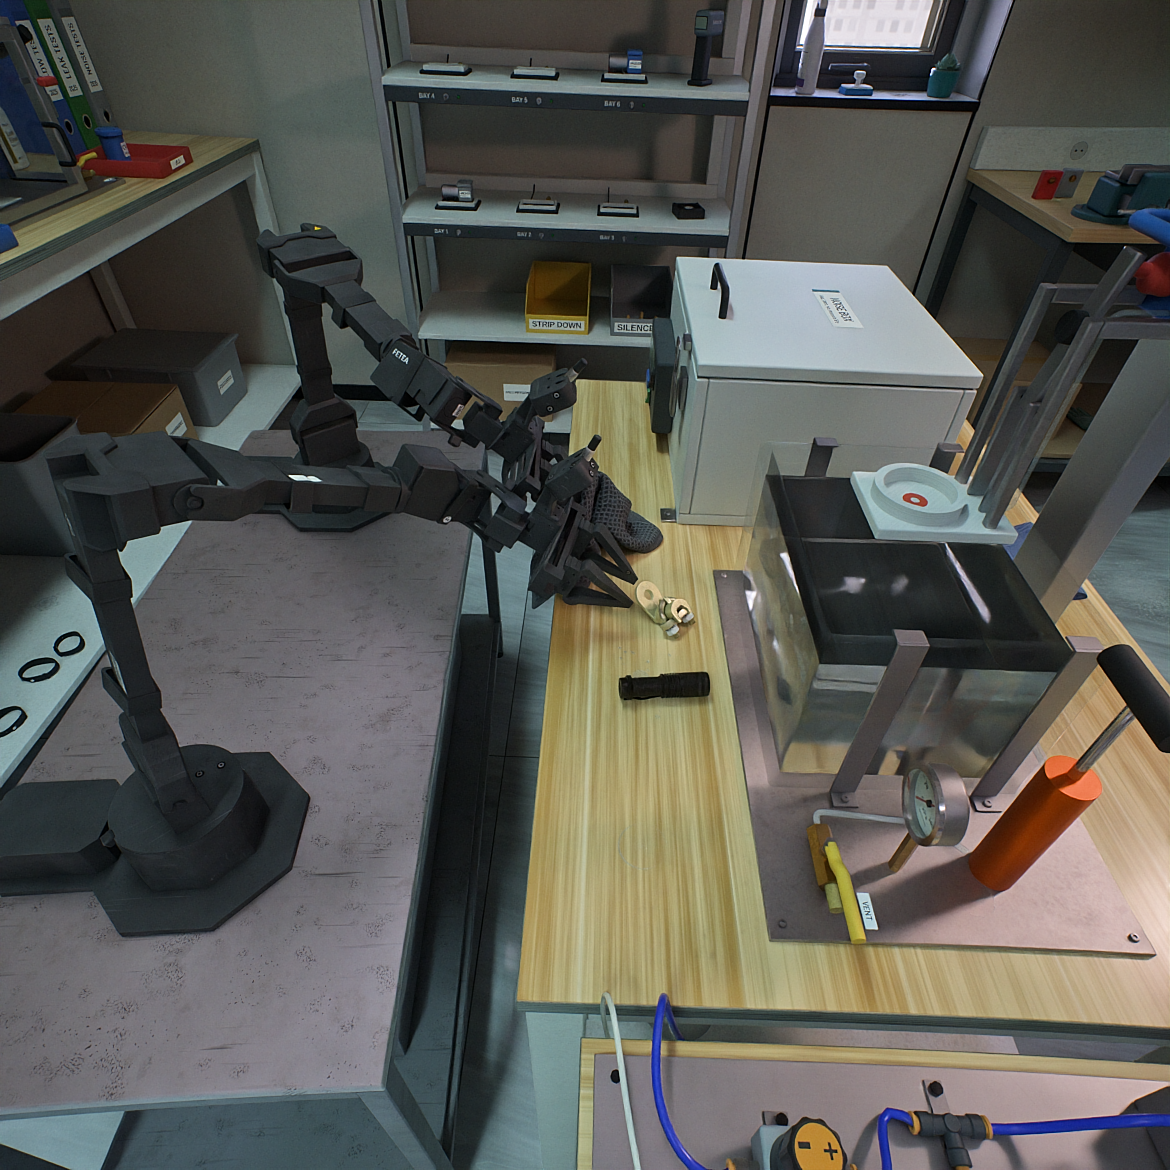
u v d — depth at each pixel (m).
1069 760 0.523
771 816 0.641
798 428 0.873
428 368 0.781
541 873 0.600
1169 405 0.523
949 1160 0.439
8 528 1.754
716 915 0.578
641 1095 0.463
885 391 0.837
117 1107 0.602
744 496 0.943
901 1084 0.473
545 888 0.591
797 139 2.217
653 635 0.817
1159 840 0.642
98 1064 0.601
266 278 2.537
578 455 0.732
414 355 0.790
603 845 0.621
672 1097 0.463
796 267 1.093
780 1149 0.404
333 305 0.858
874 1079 0.474
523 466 0.807
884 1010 0.529
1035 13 2.013
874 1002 0.533
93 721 0.861
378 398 2.835
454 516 0.749
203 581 1.056
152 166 1.791
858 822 0.639
